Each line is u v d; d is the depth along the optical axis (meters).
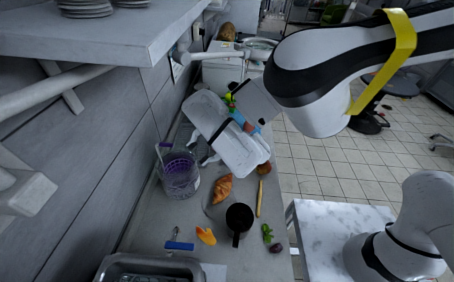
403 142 2.230
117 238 0.492
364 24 0.184
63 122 0.305
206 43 1.571
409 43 0.158
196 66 1.263
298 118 0.254
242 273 0.503
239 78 1.009
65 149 0.313
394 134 2.331
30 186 0.193
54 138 0.291
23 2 0.234
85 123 0.350
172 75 0.804
